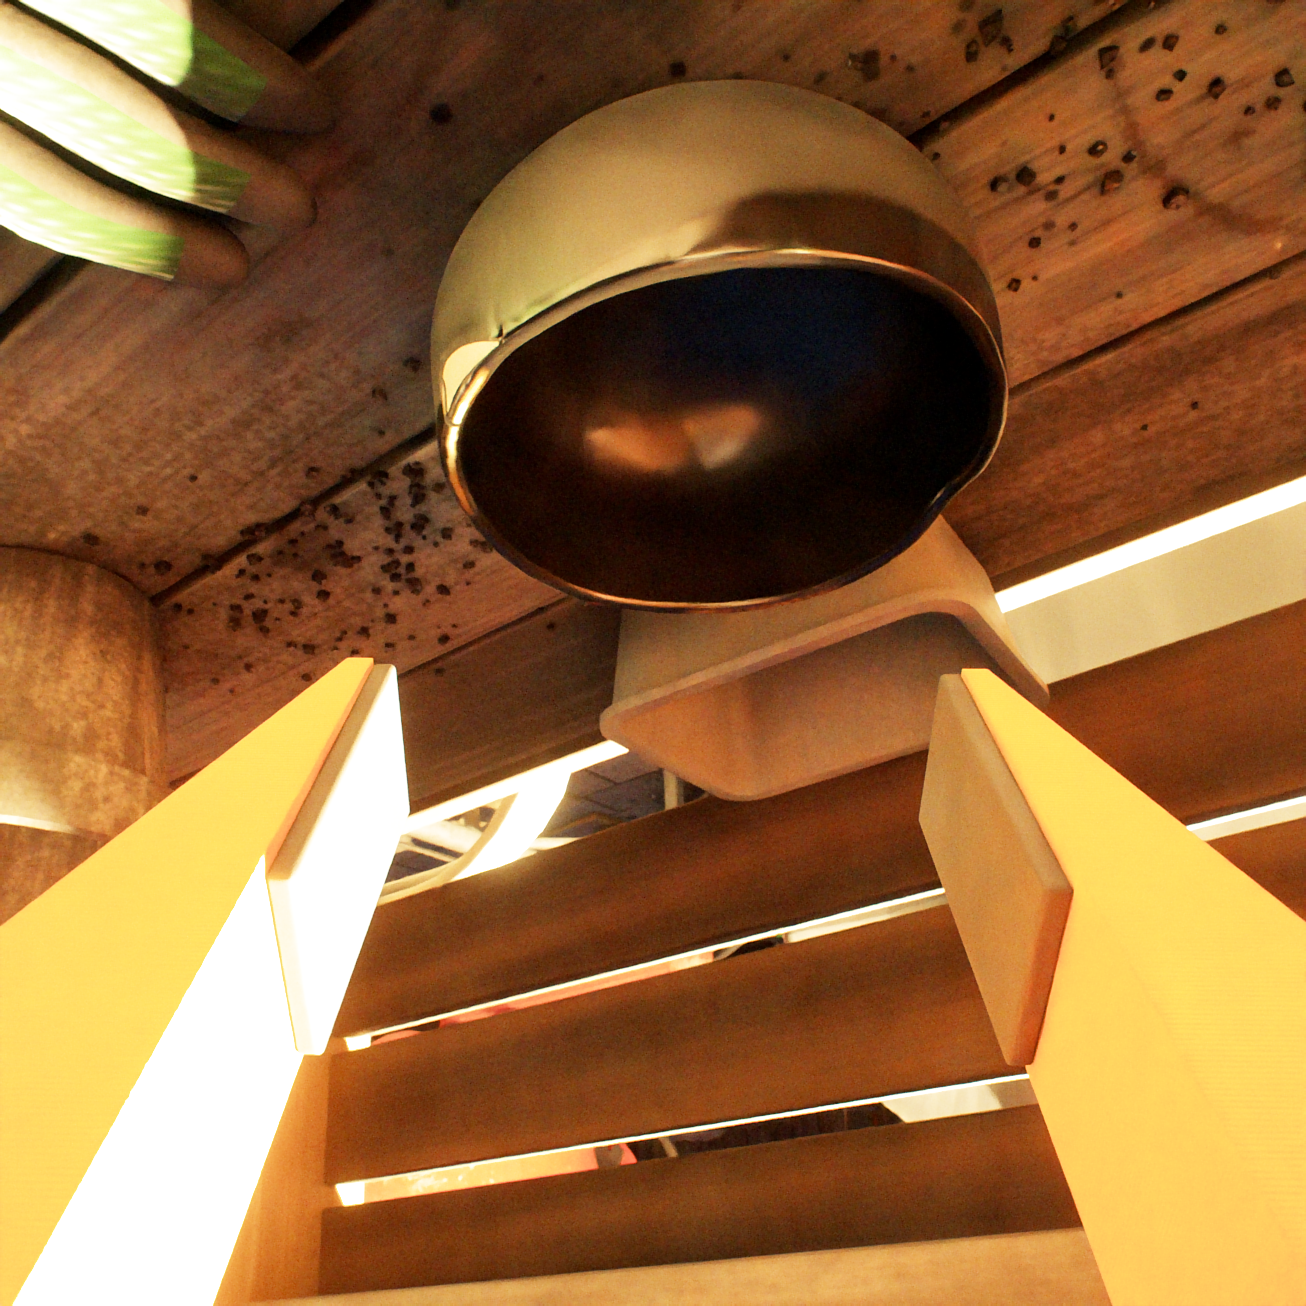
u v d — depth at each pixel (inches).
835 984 18.45
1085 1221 2.84
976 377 9.74
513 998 23.07
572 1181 20.08
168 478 13.85
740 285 11.17
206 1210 2.59
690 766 17.23
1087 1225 2.83
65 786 12.88
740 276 11.09
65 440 13.11
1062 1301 9.97
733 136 7.92
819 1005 18.48
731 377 11.89
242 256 10.19
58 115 8.53
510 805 27.06
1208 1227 2.23
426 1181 69.84
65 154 9.92
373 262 11.19
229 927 2.70
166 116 8.73
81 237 9.44
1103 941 2.76
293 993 3.12
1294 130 10.67
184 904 2.74
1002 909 3.30
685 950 20.68
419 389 12.82
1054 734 3.62
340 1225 22.95
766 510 11.98
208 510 14.46
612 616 17.58
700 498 12.17
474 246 8.70
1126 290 12.32
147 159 8.84
